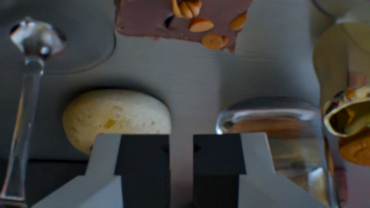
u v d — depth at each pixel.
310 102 0.329
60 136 0.380
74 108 0.321
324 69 0.259
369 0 0.246
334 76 0.250
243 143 0.111
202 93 0.323
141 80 0.312
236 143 0.112
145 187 0.104
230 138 0.113
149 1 0.212
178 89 0.320
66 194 0.097
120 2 0.212
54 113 0.351
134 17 0.221
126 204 0.106
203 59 0.292
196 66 0.298
